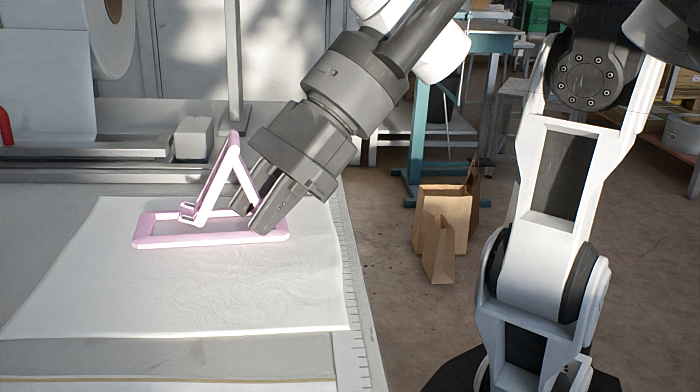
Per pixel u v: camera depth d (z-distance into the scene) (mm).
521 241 901
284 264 497
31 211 577
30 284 457
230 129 832
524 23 5787
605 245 2382
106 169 666
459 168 3059
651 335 1822
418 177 2793
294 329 414
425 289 2010
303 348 399
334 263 502
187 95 2884
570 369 1196
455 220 2190
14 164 660
